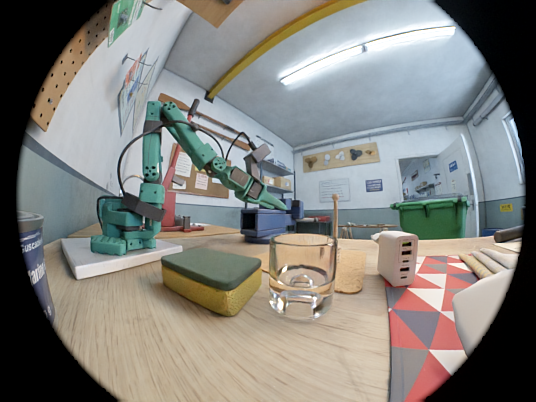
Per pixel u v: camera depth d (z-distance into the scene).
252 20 0.819
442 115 1.472
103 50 0.106
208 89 1.758
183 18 0.550
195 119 1.664
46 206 0.081
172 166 0.478
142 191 0.159
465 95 0.826
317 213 3.277
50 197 0.092
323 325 0.072
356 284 0.119
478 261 0.064
